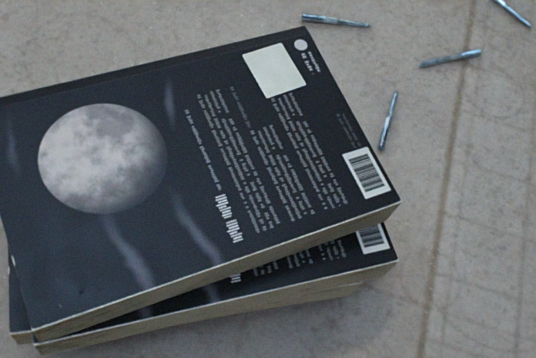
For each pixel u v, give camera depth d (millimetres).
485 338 447
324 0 569
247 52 391
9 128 345
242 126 368
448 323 448
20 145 341
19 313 356
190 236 333
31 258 315
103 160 345
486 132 529
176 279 322
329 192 357
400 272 460
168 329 417
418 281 459
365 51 549
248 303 367
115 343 409
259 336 424
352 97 525
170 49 520
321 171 362
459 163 511
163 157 351
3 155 337
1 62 490
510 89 554
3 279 416
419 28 571
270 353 420
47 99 356
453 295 458
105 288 314
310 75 391
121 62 507
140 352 408
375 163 369
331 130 375
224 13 545
